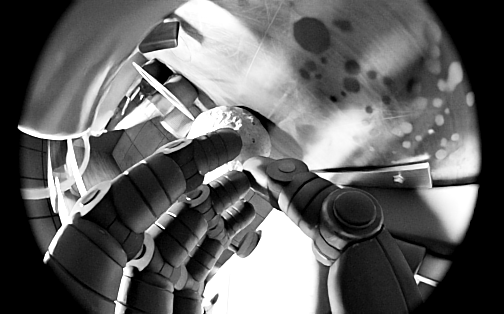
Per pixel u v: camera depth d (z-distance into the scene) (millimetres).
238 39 71
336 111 73
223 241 95
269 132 185
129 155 485
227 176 100
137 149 493
